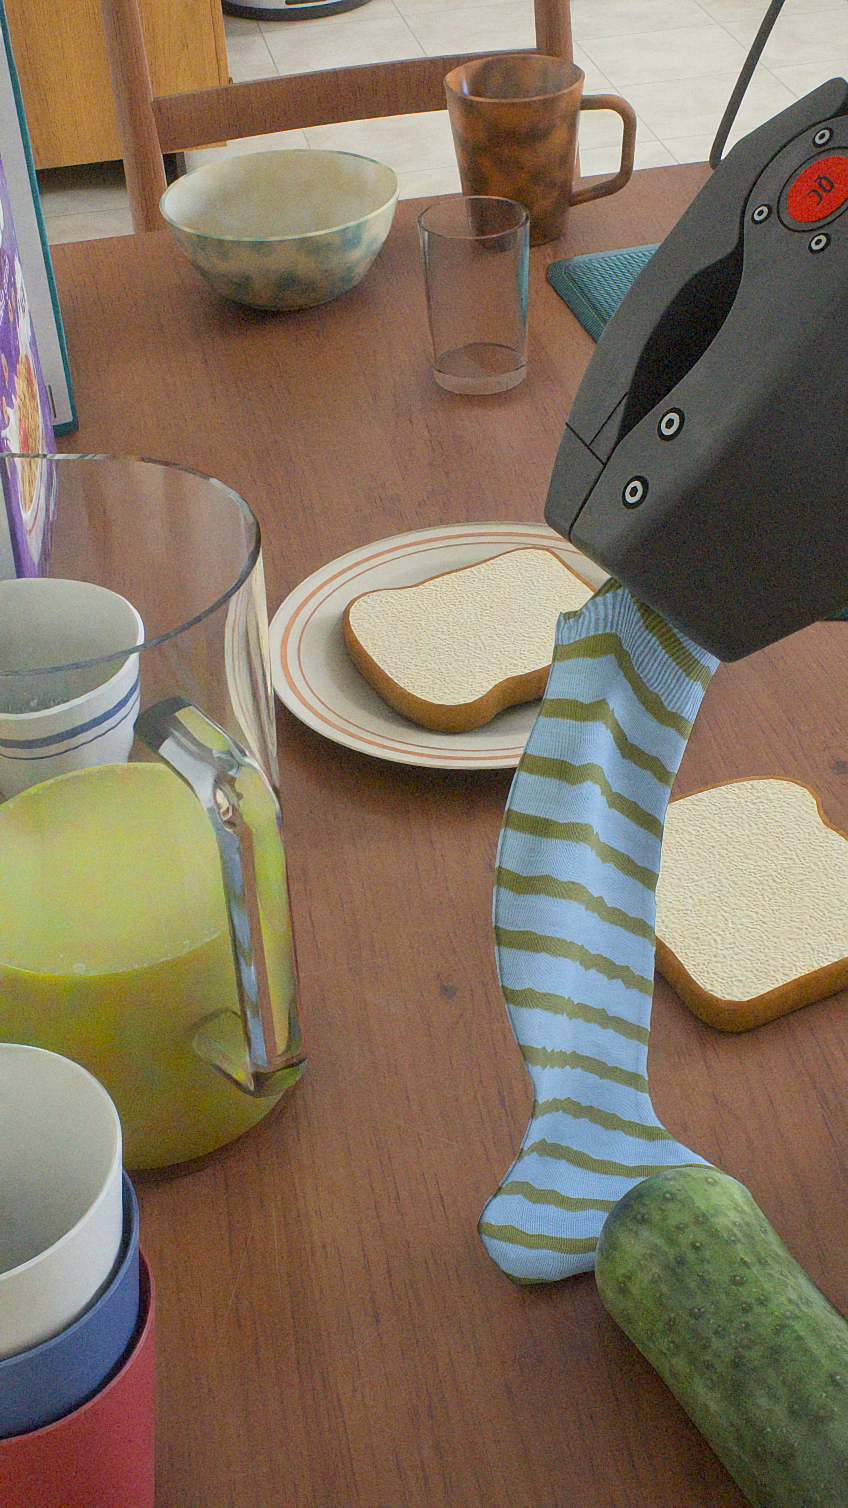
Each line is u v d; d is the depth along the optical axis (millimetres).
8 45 977
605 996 594
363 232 1177
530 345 1162
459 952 744
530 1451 572
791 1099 675
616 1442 573
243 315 1221
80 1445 493
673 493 460
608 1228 584
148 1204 655
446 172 3460
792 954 713
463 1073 694
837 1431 514
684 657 527
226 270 1181
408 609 900
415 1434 579
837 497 474
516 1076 691
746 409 448
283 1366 600
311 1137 674
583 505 482
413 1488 564
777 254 460
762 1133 663
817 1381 526
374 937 754
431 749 824
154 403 1131
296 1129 677
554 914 518
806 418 455
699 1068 689
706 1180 581
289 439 1085
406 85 1574
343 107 1574
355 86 1566
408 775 834
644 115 3632
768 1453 522
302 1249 636
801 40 3925
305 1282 625
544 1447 573
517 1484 564
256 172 1273
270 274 1175
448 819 809
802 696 863
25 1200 530
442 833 802
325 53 4040
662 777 555
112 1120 482
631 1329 574
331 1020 719
